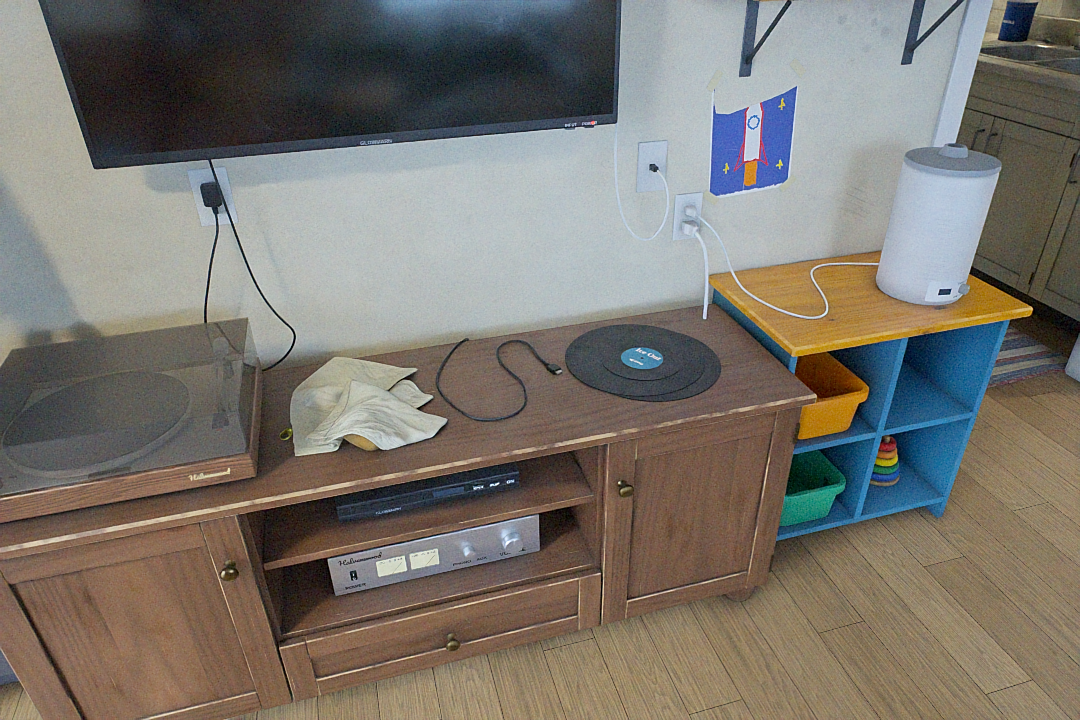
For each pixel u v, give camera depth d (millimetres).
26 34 1257
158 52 1232
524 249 1708
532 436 1374
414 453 1337
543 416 1428
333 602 1507
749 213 1828
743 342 1660
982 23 1732
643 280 1839
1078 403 2512
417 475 1299
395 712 1579
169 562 1270
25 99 1301
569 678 1642
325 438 1356
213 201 1441
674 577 1663
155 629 1332
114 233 1449
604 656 1689
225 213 1483
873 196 1906
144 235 1466
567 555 1606
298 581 1556
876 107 1780
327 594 1525
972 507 2087
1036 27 3392
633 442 1418
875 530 2016
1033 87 2821
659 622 1767
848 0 1629
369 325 1695
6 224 1389
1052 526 2018
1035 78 2769
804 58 1667
